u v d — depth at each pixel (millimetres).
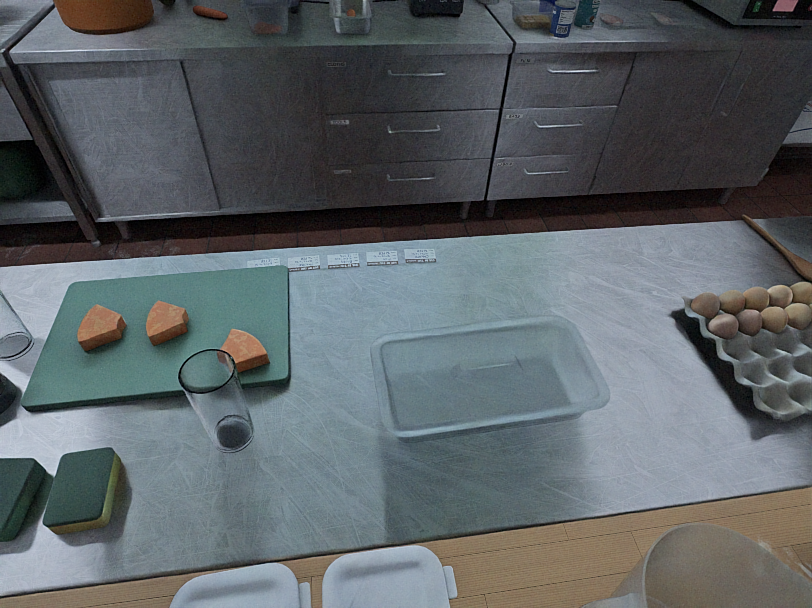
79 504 608
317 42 1768
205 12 1886
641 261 1008
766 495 679
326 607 478
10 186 2148
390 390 776
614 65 1971
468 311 897
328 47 1760
